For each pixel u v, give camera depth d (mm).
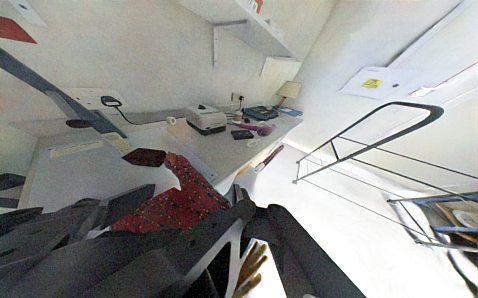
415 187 1238
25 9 208
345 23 940
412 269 744
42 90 172
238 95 830
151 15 320
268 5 534
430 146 1012
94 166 258
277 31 488
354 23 912
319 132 1575
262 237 52
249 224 54
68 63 283
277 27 473
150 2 303
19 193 388
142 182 243
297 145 1930
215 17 376
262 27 383
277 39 466
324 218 948
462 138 888
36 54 249
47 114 314
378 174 1397
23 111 286
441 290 678
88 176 235
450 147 947
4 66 133
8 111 272
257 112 720
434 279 717
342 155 1535
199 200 78
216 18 381
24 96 273
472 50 697
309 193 1152
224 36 494
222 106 794
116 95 373
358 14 878
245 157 400
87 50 288
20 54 238
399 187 1332
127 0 279
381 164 1321
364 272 691
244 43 587
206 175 288
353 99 1165
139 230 72
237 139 492
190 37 415
